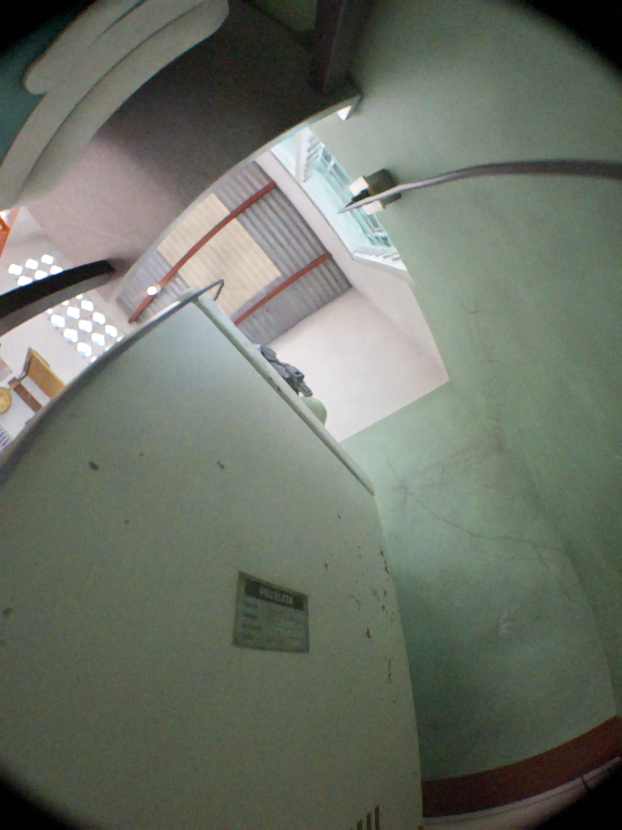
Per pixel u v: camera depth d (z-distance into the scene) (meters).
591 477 0.204
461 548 0.499
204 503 0.172
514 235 0.169
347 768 0.086
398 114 0.157
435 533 0.568
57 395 0.119
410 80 0.095
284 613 0.171
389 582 0.382
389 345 1.268
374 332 1.457
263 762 0.065
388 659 0.244
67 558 0.078
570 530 0.291
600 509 0.189
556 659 0.189
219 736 0.068
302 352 1.931
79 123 0.061
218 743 0.064
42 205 0.191
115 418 0.140
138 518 0.123
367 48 0.077
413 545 0.584
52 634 0.050
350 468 0.516
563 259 0.125
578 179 0.058
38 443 0.090
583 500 0.234
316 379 1.503
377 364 1.223
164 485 0.151
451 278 0.386
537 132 0.056
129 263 0.287
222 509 0.184
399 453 0.811
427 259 0.429
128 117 0.146
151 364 0.190
